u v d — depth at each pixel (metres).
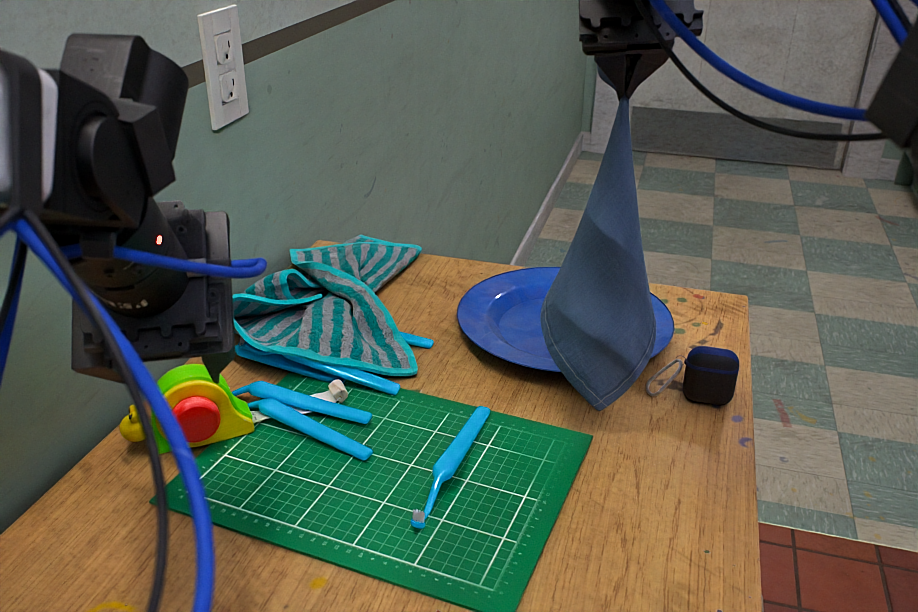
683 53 3.609
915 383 2.181
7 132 0.312
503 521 0.642
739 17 3.485
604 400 0.723
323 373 0.807
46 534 0.628
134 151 0.391
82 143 0.354
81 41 0.430
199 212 0.541
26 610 0.565
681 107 3.714
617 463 0.710
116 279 0.447
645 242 2.957
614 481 0.689
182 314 0.514
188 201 0.844
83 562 0.604
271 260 1.038
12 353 0.642
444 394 0.797
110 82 0.421
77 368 0.521
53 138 0.335
